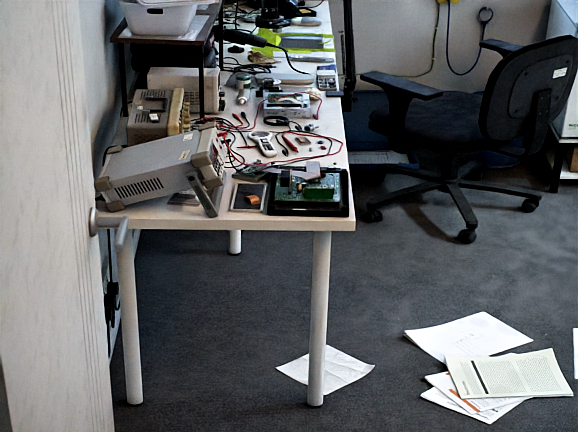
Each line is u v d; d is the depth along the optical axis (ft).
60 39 6.327
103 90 11.182
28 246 5.574
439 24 15.628
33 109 5.641
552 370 11.540
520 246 13.930
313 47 13.564
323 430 10.689
